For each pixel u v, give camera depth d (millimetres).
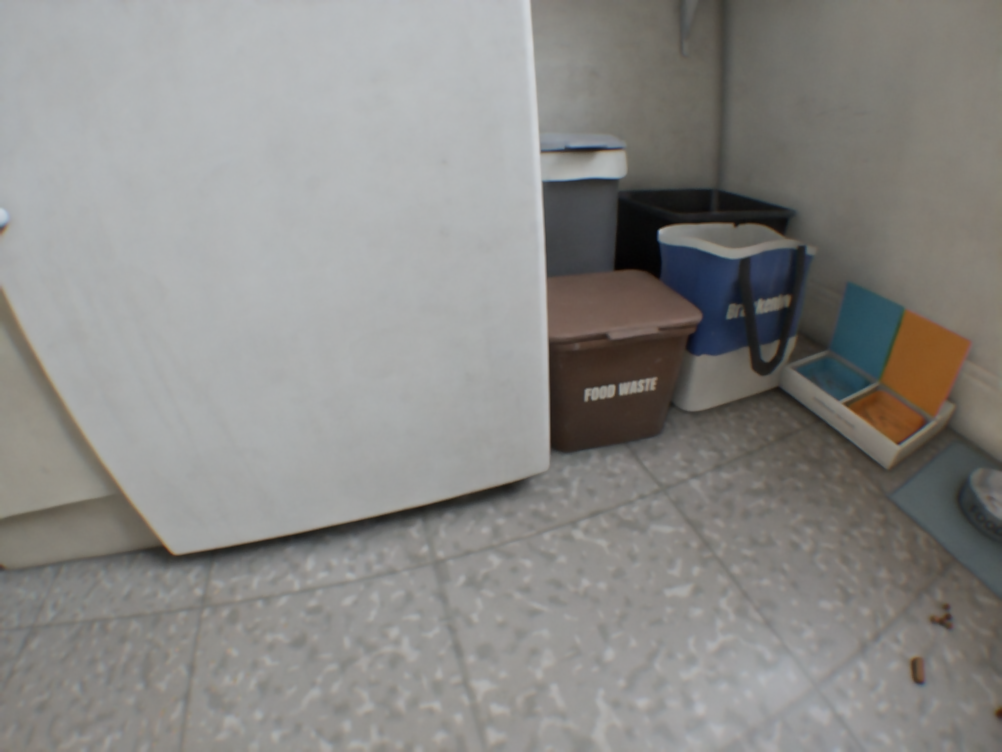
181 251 300
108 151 237
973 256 486
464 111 319
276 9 231
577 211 700
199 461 402
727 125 974
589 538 520
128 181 255
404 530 551
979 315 498
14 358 292
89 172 237
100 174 242
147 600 434
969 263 497
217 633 407
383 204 341
